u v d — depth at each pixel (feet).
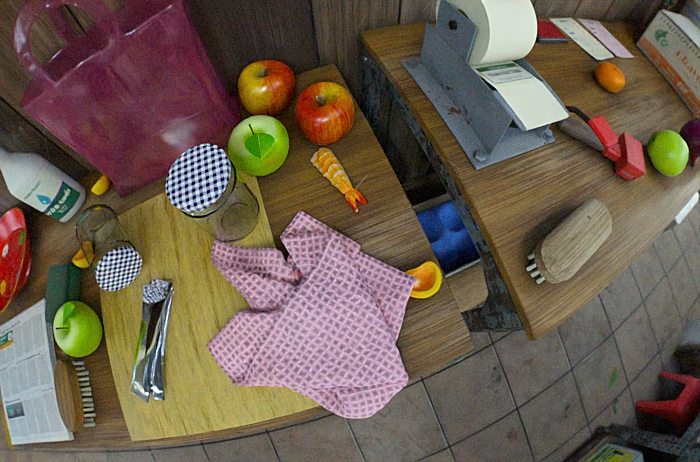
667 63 1.291
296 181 1.263
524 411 2.822
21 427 0.756
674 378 2.286
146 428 0.881
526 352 3.104
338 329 0.974
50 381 0.887
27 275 1.138
